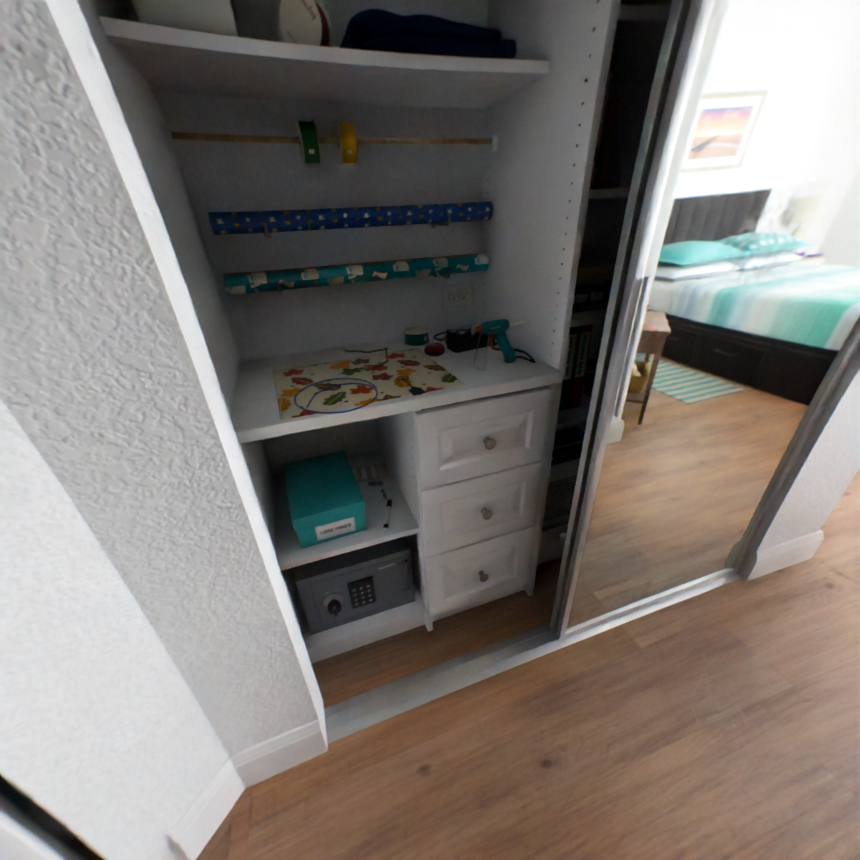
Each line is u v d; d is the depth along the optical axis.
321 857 0.936
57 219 0.448
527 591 1.505
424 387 0.979
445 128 1.124
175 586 0.711
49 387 0.514
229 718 0.923
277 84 0.868
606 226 1.427
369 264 1.138
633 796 1.004
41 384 0.510
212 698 0.874
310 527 1.094
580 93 0.808
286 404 0.925
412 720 1.156
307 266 1.166
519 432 1.081
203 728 0.895
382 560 1.221
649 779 1.030
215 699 0.879
